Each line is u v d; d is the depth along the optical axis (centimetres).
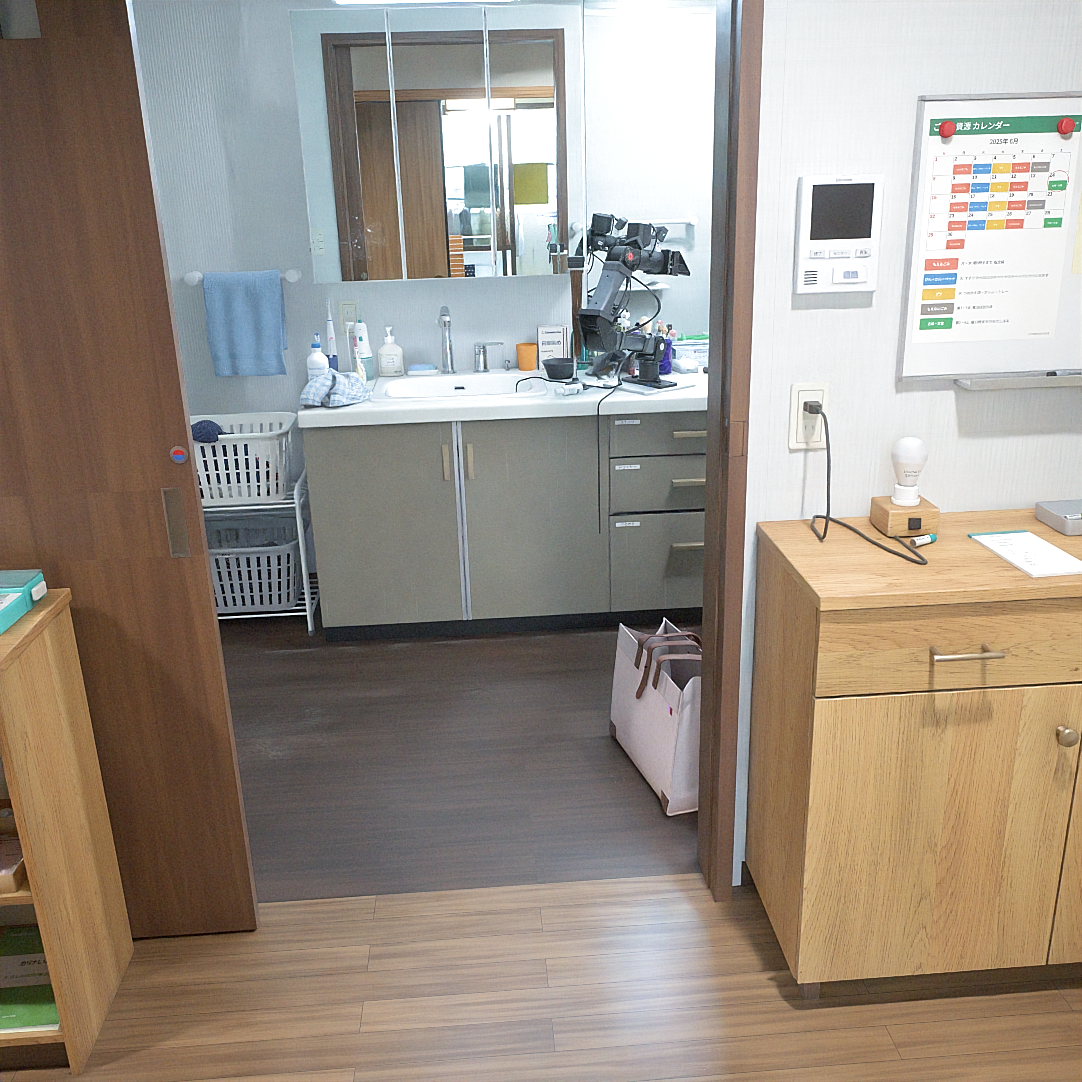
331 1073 175.5
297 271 345.2
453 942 204.9
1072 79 172.1
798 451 189.3
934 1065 173.6
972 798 172.0
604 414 314.5
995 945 182.2
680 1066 174.9
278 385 362.2
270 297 344.5
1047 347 185.2
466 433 316.5
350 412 308.8
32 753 164.0
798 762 174.3
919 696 165.1
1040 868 177.6
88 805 185.6
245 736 283.8
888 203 176.4
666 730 241.4
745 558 195.3
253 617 361.8
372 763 268.8
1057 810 174.0
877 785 169.9
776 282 179.3
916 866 175.6
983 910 179.6
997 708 166.9
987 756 169.6
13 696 158.5
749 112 165.5
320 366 322.5
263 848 235.6
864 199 173.4
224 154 337.3
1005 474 193.6
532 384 334.8
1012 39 169.5
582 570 333.5
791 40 167.2
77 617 185.1
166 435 176.0
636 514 329.6
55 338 169.6
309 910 215.1
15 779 158.2
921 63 169.7
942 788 171.0
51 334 169.4
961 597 159.0
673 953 200.3
